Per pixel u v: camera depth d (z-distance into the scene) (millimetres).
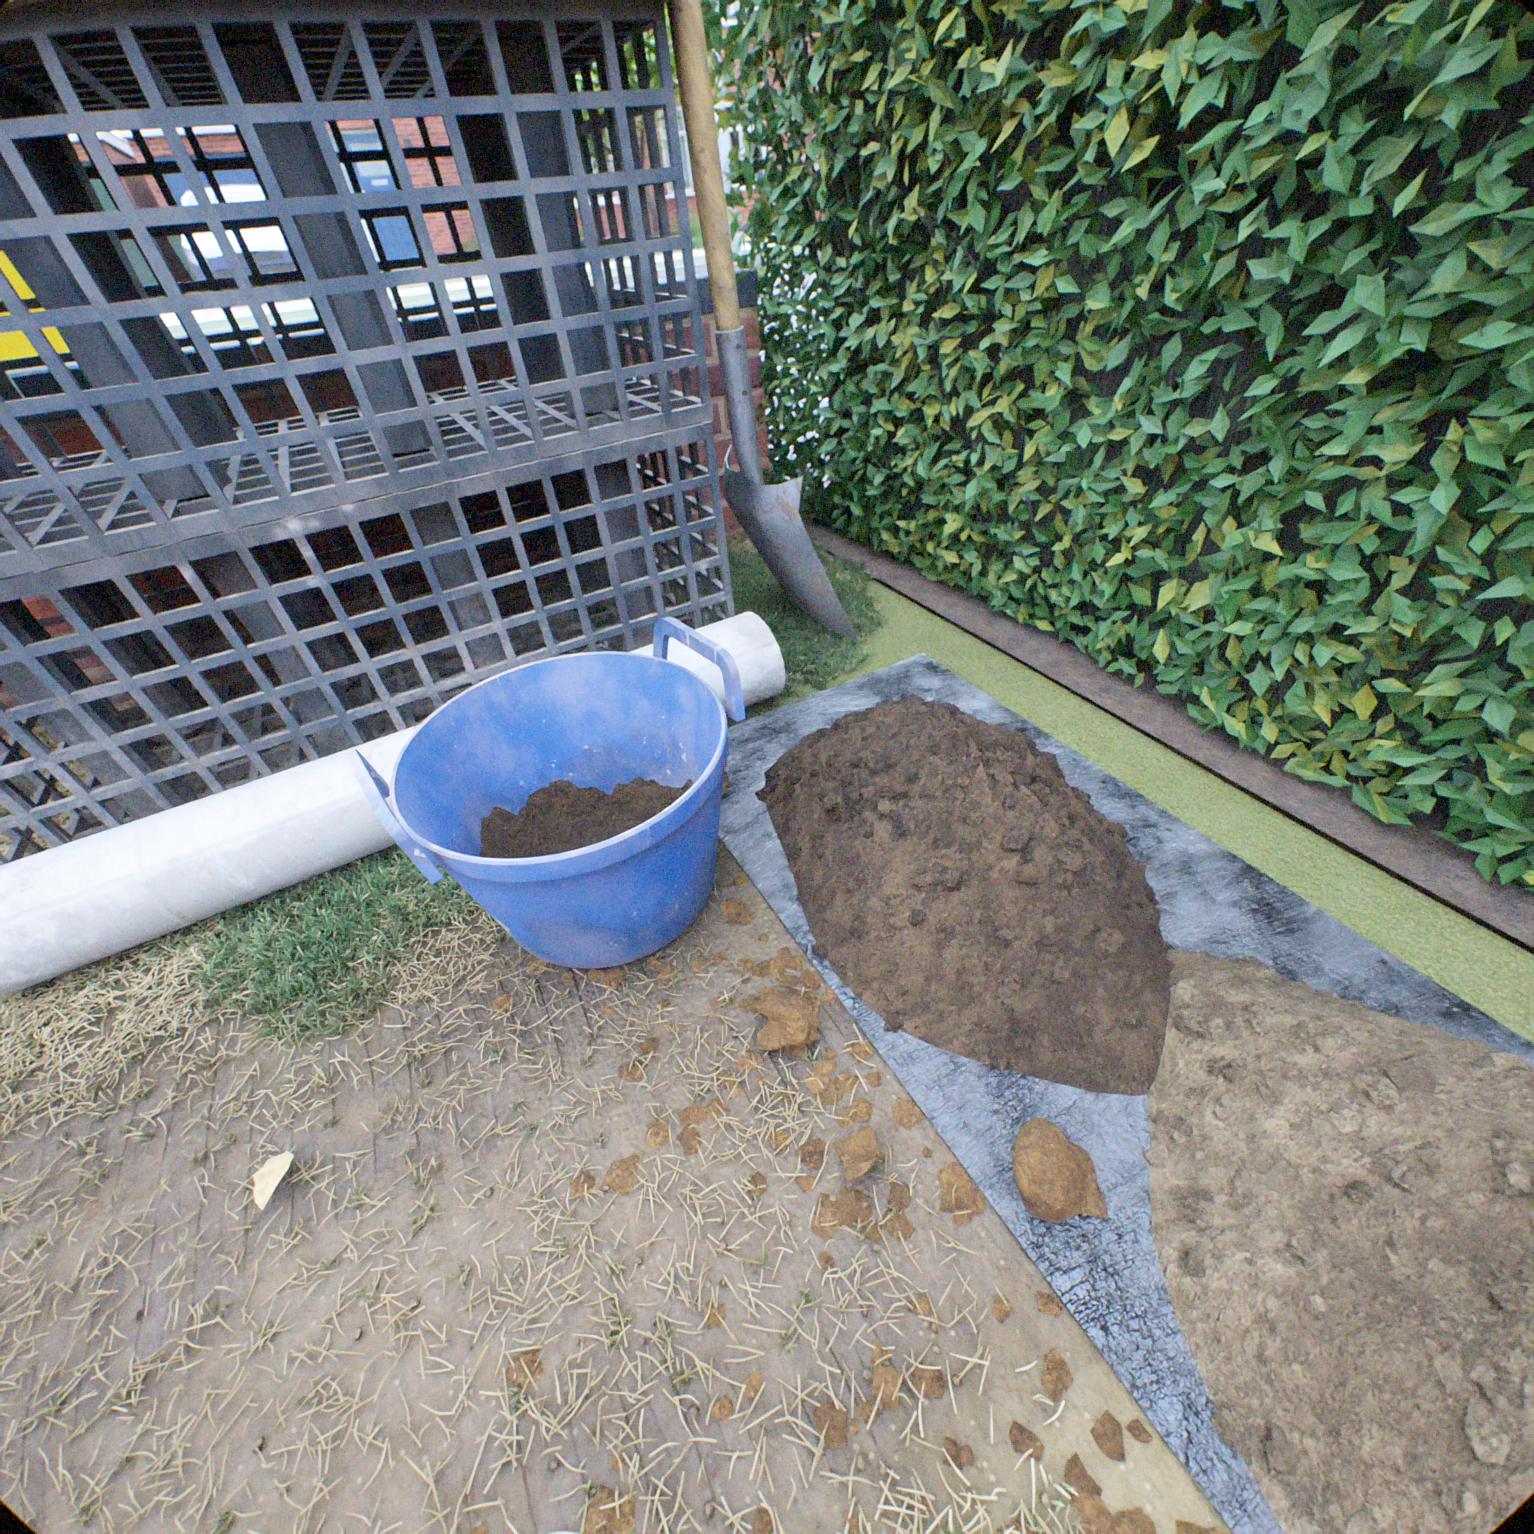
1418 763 754
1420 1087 450
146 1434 478
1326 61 561
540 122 756
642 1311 506
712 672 987
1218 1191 497
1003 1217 533
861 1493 428
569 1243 544
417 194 675
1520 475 576
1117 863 678
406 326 1103
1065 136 860
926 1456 438
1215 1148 519
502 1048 679
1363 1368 393
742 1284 514
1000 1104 599
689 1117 607
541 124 758
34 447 642
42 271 649
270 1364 501
